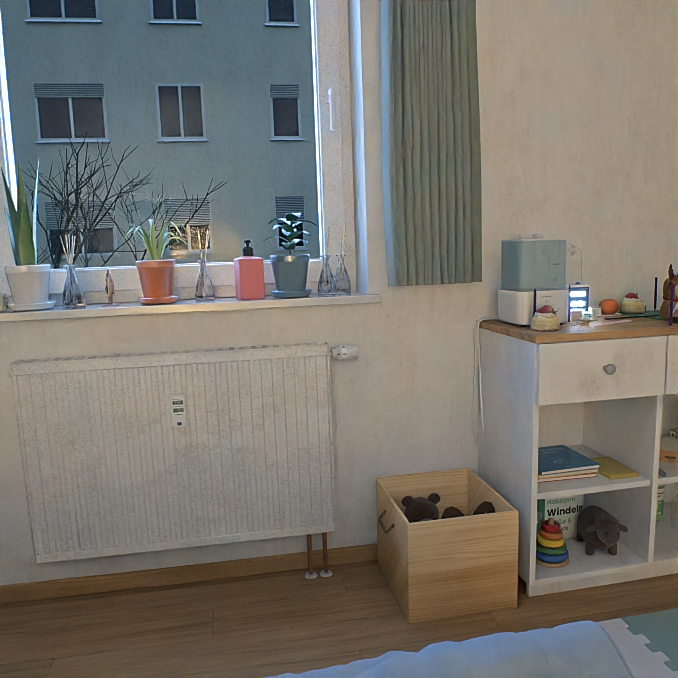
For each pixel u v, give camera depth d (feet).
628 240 6.665
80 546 5.768
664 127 6.552
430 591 5.439
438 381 6.496
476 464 6.718
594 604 5.622
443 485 6.567
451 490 6.592
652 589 5.818
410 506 6.258
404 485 6.484
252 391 5.857
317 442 6.031
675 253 6.794
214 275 6.385
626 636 5.080
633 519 6.031
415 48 5.517
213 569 6.303
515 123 6.243
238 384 5.809
